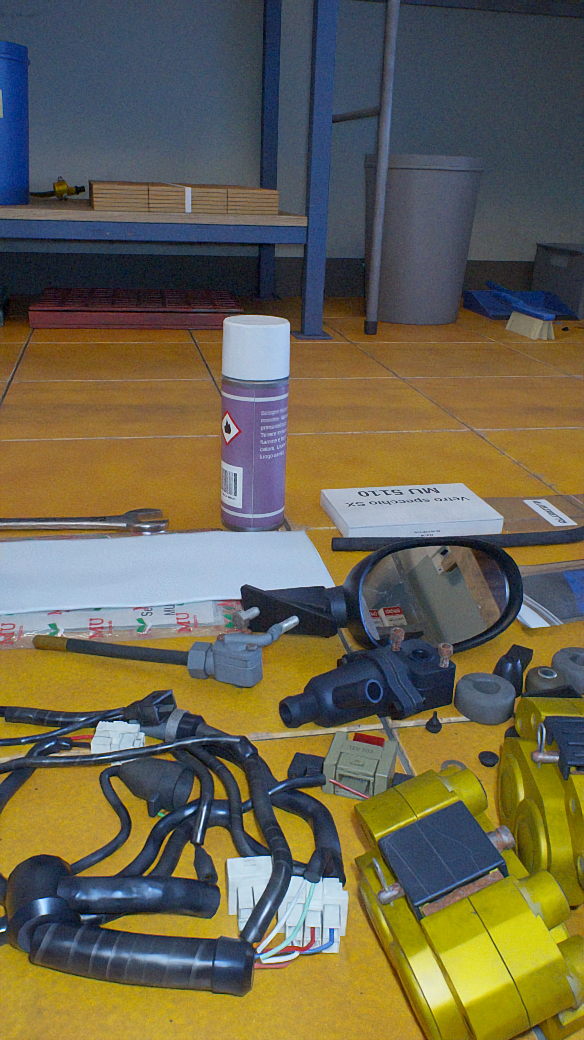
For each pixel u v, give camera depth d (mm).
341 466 1065
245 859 423
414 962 338
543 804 399
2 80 1691
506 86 2394
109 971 373
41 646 635
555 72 2405
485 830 380
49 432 1156
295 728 561
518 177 2495
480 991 312
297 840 467
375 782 490
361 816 394
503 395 1445
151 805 466
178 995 377
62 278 2359
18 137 1762
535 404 1395
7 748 531
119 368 1534
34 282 2349
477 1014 310
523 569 802
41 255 2327
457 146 2429
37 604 686
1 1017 365
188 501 935
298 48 2258
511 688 581
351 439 1175
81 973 377
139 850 456
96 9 2138
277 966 386
